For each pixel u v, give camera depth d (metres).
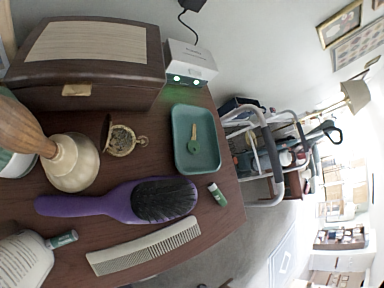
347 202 2.970
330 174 3.592
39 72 0.084
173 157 0.214
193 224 0.198
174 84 0.269
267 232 1.457
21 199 0.095
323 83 0.825
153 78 0.146
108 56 0.126
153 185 0.175
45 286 0.060
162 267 0.156
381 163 1.024
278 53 0.431
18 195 0.094
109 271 0.120
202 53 0.242
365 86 0.439
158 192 0.174
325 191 3.765
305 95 1.093
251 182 1.538
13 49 0.075
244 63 0.486
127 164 0.186
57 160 0.096
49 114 0.147
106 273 0.119
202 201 0.222
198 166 0.231
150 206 0.162
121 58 0.132
